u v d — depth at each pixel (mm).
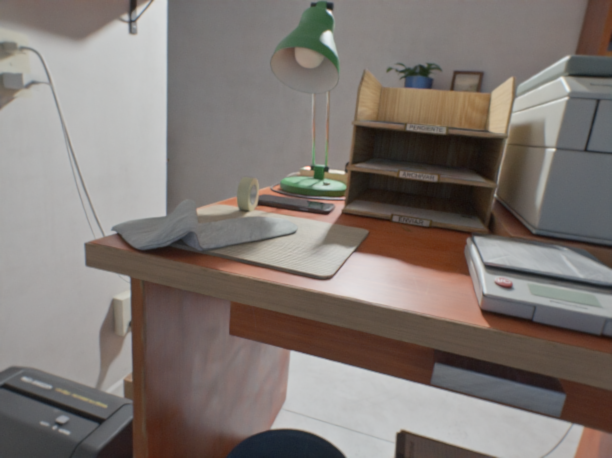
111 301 1137
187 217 436
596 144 498
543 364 322
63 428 643
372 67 2299
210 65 2596
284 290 380
